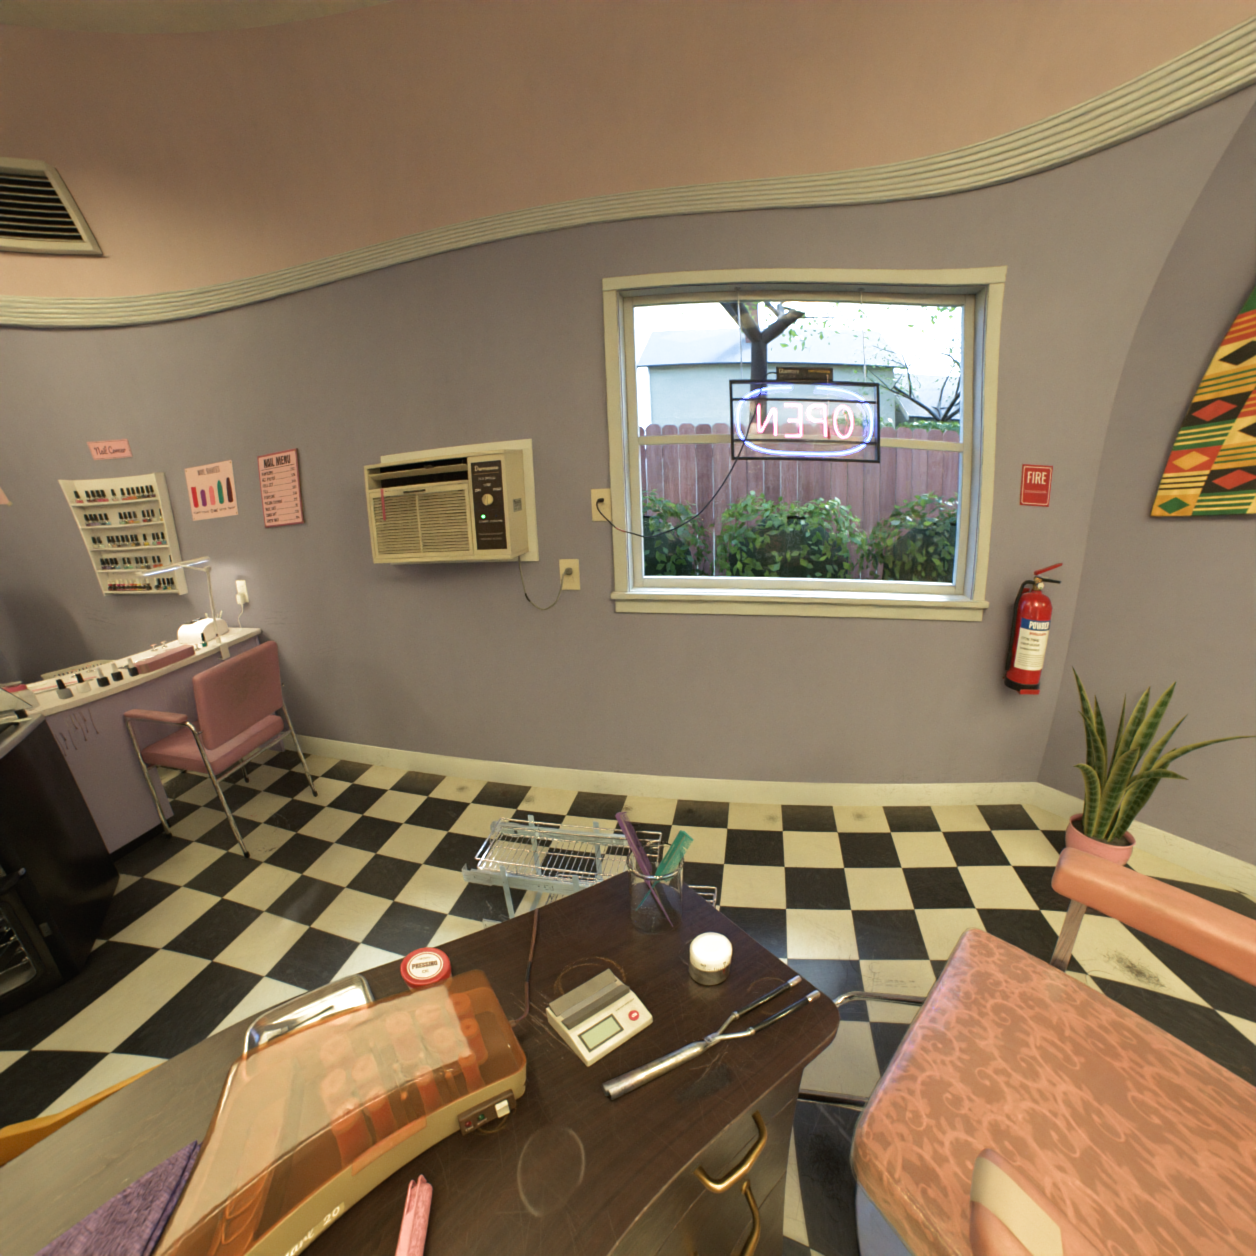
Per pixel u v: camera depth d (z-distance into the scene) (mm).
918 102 1560
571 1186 483
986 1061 736
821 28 1563
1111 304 1605
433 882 1991
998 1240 456
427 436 2285
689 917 874
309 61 1909
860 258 1728
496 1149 513
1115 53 1483
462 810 2476
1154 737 1753
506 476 2073
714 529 4899
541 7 1699
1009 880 1752
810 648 2214
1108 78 1493
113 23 2028
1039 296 1635
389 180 1968
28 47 2150
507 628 2469
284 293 2193
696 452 4734
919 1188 625
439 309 2105
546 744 2603
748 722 2363
